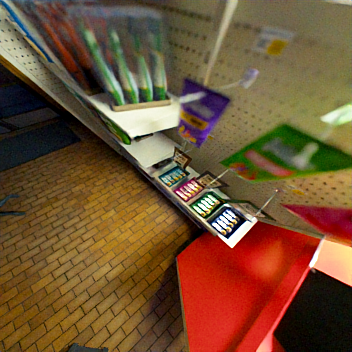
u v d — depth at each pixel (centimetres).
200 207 63.9
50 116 179.0
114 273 96.2
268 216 33.2
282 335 29.4
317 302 30.8
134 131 29.7
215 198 68.0
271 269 45.1
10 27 41.2
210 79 26.5
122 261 100.2
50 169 141.4
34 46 41.6
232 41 19.2
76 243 105.4
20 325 80.8
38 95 148.6
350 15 11.7
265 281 42.7
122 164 148.8
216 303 46.0
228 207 64.1
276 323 31.6
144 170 92.9
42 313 83.9
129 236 109.6
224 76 25.1
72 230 110.3
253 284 44.2
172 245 107.4
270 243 55.4
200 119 21.4
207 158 56.3
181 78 31.9
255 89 23.0
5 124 157.0
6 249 101.3
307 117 19.8
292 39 15.1
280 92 19.8
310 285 34.4
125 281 94.0
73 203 122.6
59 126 177.3
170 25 23.9
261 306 37.2
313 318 28.9
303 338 27.3
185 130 27.3
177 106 34.3
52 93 61.4
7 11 33.2
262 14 15.2
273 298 36.2
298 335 28.1
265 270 46.1
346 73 14.2
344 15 11.9
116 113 31.6
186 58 26.8
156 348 78.1
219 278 54.9
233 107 27.7
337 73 14.7
